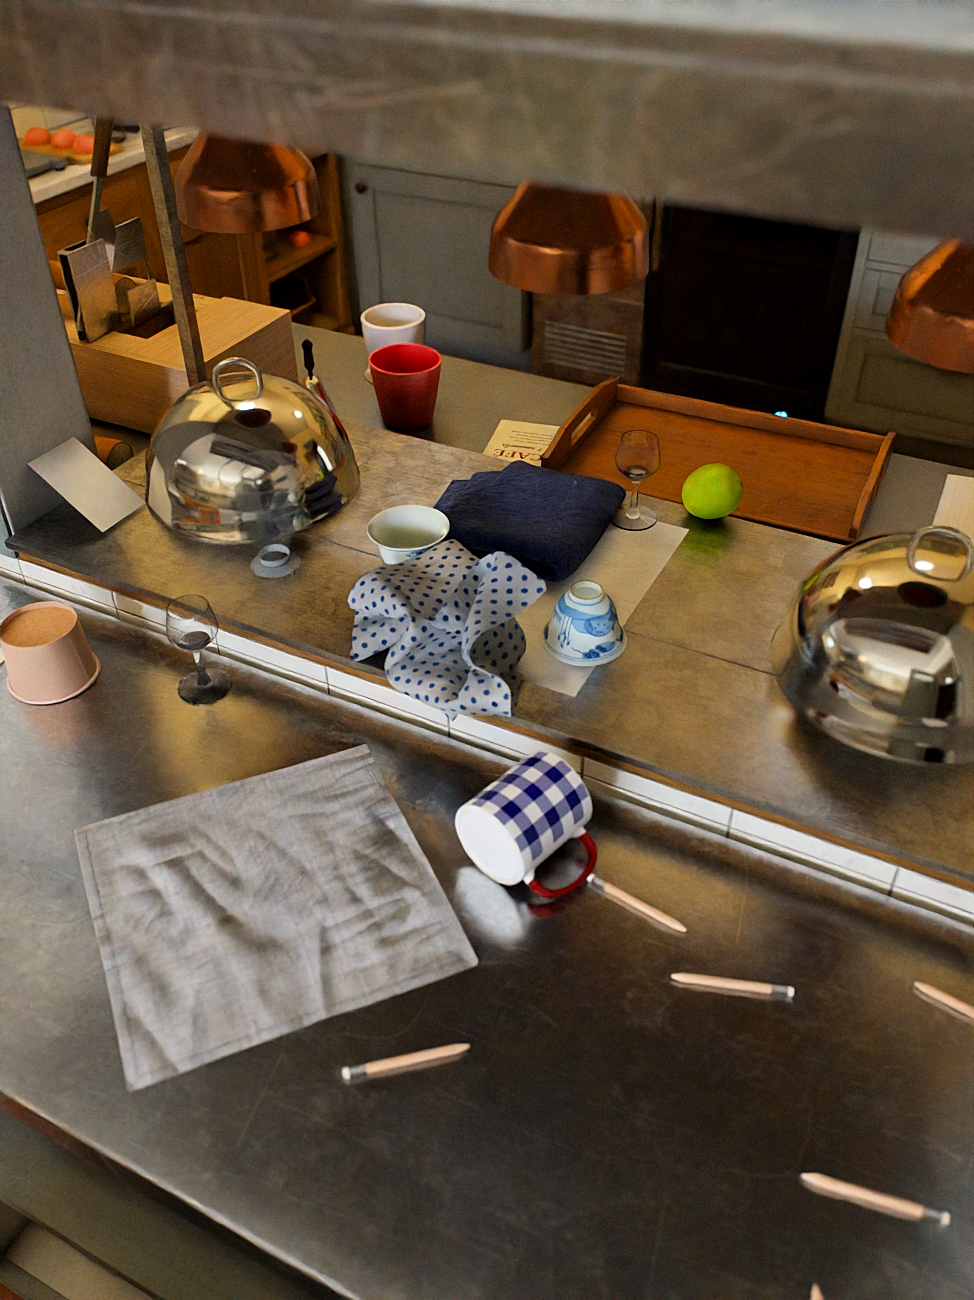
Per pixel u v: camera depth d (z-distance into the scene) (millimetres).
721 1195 776
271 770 1104
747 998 898
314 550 1297
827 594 1055
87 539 1319
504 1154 800
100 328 1613
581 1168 792
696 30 390
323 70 465
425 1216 767
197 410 1303
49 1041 873
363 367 1823
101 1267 1474
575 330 3639
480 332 3767
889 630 1000
